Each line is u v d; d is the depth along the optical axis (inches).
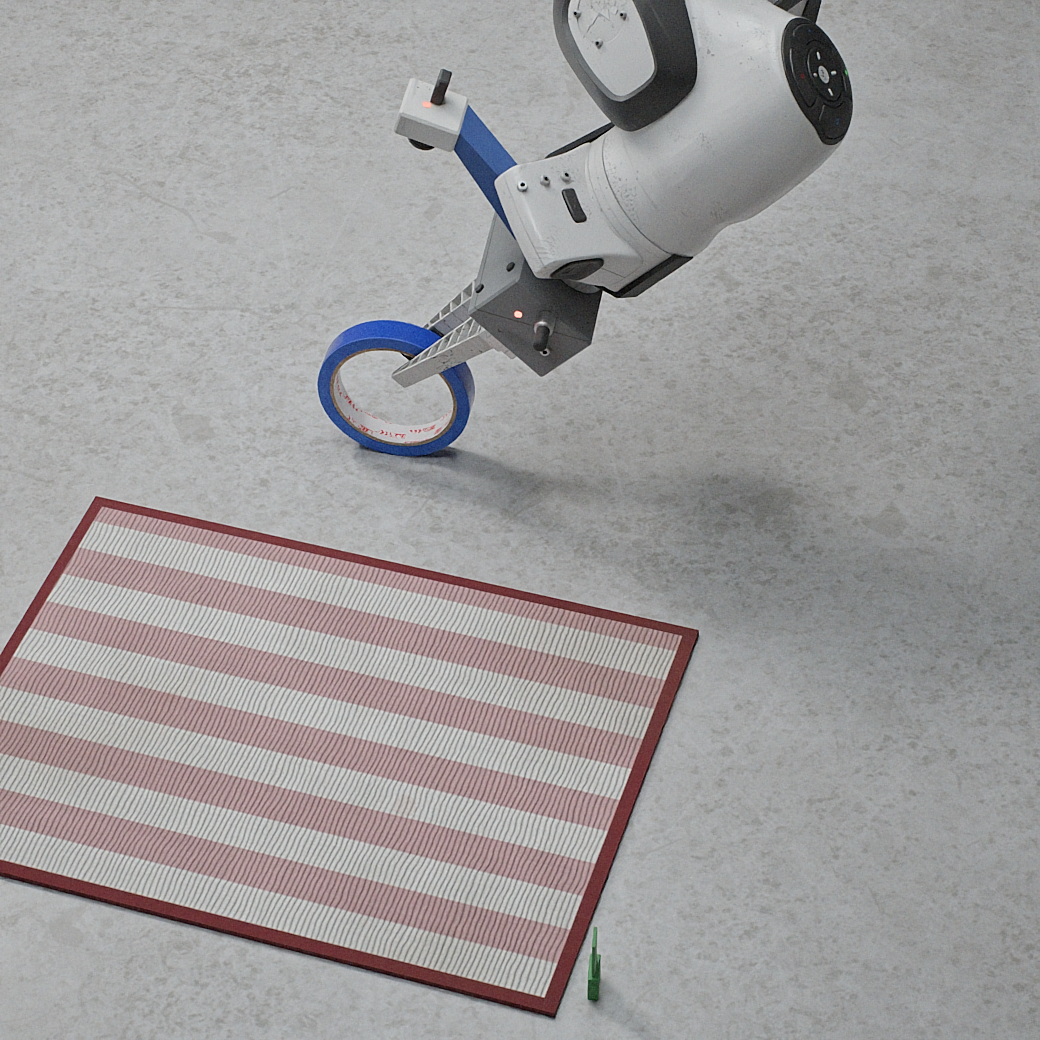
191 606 69.60
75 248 79.39
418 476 72.92
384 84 84.53
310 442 73.84
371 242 79.45
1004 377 75.31
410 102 65.82
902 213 80.10
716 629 69.12
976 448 73.44
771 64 62.84
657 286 78.02
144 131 83.06
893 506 72.00
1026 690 67.65
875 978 61.91
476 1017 61.30
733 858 64.24
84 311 77.53
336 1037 60.98
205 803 65.29
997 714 67.14
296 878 63.76
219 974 62.15
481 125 66.71
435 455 73.46
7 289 78.20
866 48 85.54
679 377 75.44
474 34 86.24
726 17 63.64
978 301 77.45
